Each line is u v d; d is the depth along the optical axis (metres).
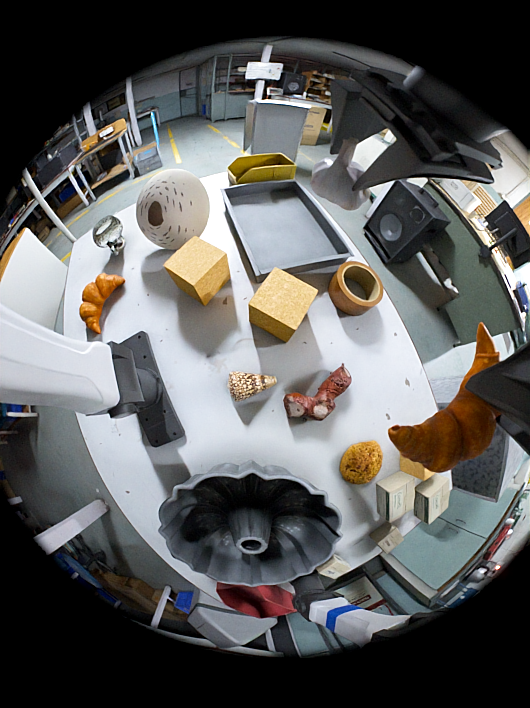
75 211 1.083
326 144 1.999
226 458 0.272
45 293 0.686
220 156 1.516
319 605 0.094
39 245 0.461
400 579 0.481
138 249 0.324
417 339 1.287
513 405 0.055
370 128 0.067
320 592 0.150
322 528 0.214
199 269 0.254
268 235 0.369
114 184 1.246
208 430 0.278
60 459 0.627
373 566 0.798
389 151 0.054
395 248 1.191
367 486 0.291
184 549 0.155
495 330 0.881
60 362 0.070
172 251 0.334
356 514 0.274
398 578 0.519
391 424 0.325
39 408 0.661
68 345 0.084
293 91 1.178
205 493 0.245
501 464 0.280
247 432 0.287
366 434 0.314
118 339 0.281
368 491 0.289
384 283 1.345
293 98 1.241
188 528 0.200
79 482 0.635
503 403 0.060
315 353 0.332
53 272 0.734
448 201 0.787
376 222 1.239
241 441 0.282
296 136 0.983
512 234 0.441
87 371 0.100
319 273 0.370
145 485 0.232
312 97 1.345
